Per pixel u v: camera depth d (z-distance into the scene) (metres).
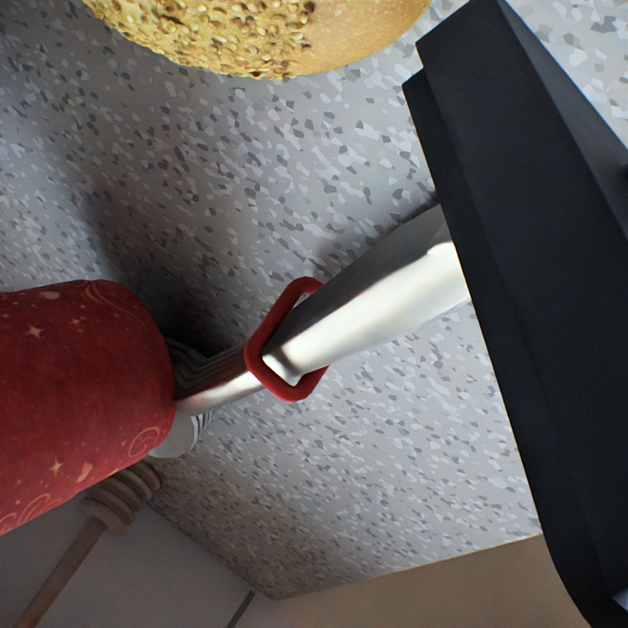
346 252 0.270
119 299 0.305
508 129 0.051
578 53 0.192
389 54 0.216
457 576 0.525
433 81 0.058
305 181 0.258
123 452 0.300
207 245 0.299
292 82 0.236
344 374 0.311
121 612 0.457
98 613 0.453
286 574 0.447
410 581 0.515
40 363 0.277
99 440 0.289
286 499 0.392
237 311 0.315
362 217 0.257
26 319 0.284
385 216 0.252
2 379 0.269
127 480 0.430
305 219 0.268
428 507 0.343
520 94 0.052
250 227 0.282
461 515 0.336
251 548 0.445
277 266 0.289
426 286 0.229
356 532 0.383
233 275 0.303
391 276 0.232
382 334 0.245
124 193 0.301
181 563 0.474
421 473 0.330
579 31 0.188
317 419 0.338
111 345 0.293
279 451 0.367
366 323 0.244
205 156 0.270
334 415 0.331
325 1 0.173
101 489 0.426
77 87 0.276
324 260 0.277
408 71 0.216
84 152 0.296
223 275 0.305
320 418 0.336
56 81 0.279
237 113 0.252
